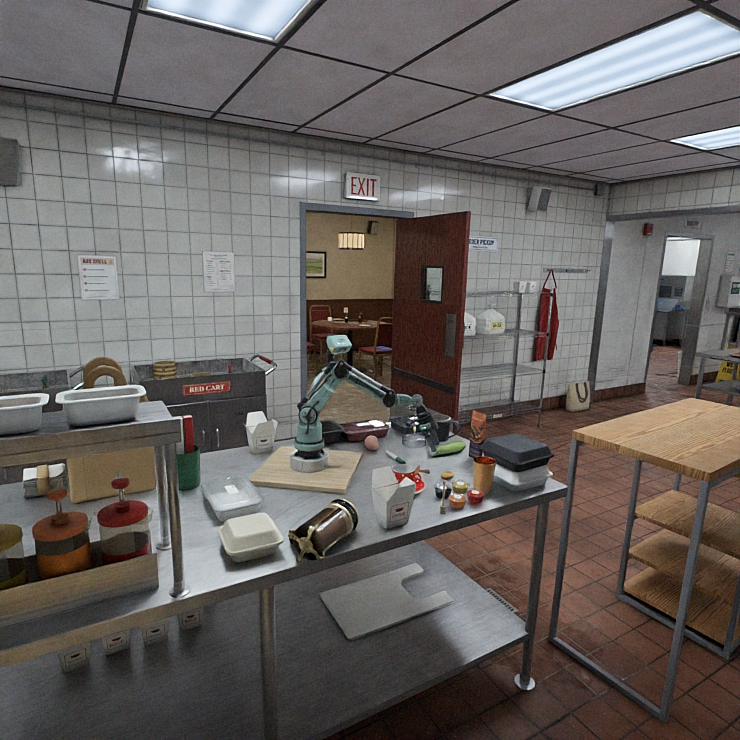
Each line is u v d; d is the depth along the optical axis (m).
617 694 1.940
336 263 9.125
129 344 3.520
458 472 1.881
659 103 2.951
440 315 4.068
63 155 3.121
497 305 5.176
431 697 1.909
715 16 1.935
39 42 2.309
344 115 3.334
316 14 1.999
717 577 2.277
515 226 5.088
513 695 1.926
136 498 1.616
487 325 4.754
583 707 1.879
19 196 3.053
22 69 2.642
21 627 1.038
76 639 1.041
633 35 2.109
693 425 2.113
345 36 2.184
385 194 4.287
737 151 4.049
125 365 3.533
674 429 2.053
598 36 2.129
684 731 1.788
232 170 3.635
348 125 3.570
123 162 3.288
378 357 9.036
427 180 4.467
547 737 1.755
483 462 1.740
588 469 4.145
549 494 1.736
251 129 3.644
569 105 3.027
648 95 2.821
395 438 2.239
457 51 2.308
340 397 6.233
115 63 2.537
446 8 1.927
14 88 2.933
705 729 1.798
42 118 3.034
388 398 1.756
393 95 2.922
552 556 2.871
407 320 4.489
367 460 1.977
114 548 1.214
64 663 1.674
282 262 3.954
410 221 4.321
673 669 1.770
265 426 1.979
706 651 2.171
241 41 2.255
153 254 3.484
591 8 1.903
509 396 5.527
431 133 3.733
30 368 3.254
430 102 3.034
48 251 3.180
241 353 3.932
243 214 3.734
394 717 1.820
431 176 4.480
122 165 3.289
